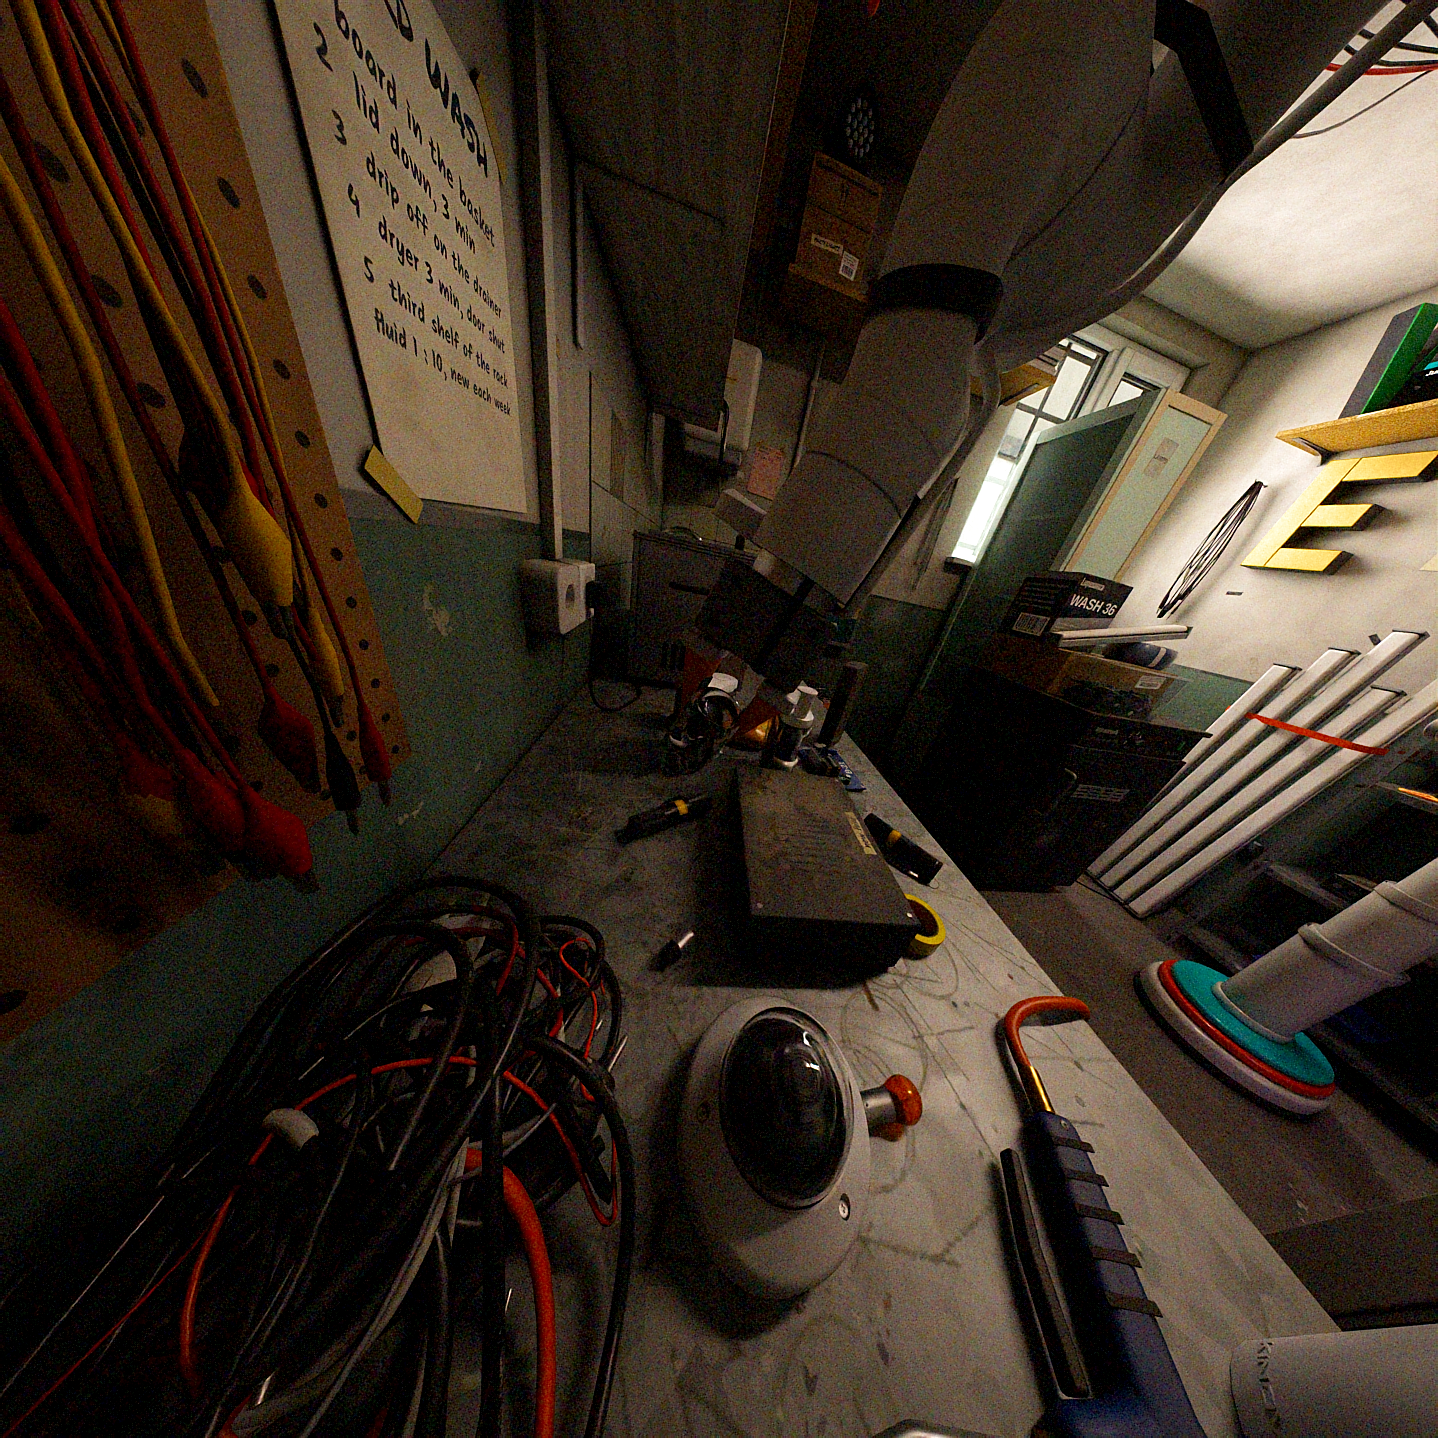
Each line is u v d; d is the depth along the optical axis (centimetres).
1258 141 12.0
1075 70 10.4
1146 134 13.5
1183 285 149.7
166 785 10.5
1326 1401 13.7
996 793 144.7
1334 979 94.8
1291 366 160.7
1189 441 133.2
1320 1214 82.8
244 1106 12.0
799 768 59.2
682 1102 19.0
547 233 33.8
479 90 24.9
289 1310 9.3
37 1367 11.8
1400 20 10.5
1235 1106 99.8
